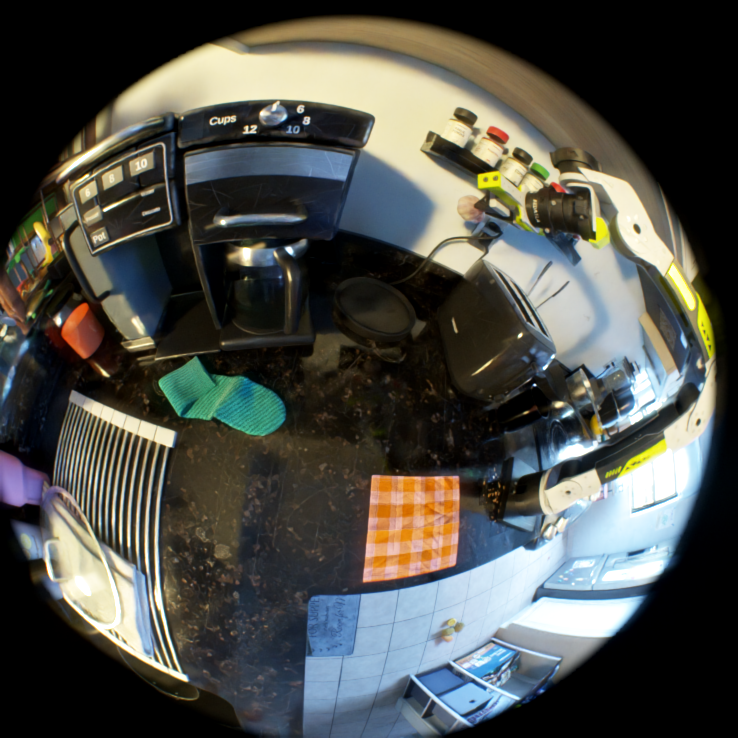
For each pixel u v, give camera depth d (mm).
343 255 452
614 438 130
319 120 69
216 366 287
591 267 273
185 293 300
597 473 134
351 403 317
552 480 241
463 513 270
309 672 352
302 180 115
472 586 848
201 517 185
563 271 341
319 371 329
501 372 298
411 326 407
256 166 92
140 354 251
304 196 130
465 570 218
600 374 646
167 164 55
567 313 457
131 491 155
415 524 248
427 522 253
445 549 234
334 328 379
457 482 294
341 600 726
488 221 316
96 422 166
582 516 1077
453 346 389
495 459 335
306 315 336
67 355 165
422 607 750
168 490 185
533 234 298
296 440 271
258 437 258
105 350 223
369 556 214
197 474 210
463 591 825
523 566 941
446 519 260
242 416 258
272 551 192
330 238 177
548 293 427
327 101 132
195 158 63
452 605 760
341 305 394
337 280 454
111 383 208
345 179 121
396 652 521
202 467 217
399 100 120
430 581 205
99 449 156
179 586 119
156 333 255
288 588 170
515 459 328
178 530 164
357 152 108
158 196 75
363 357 364
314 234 168
